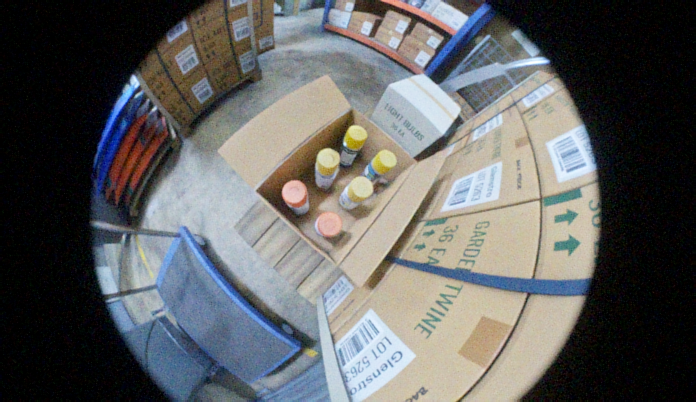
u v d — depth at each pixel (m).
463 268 0.166
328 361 0.197
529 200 0.113
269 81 0.776
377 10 0.692
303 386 0.482
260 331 0.453
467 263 0.165
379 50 1.097
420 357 0.111
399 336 0.162
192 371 0.197
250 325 0.448
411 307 0.192
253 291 0.619
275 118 0.333
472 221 0.211
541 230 0.077
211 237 0.604
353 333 0.239
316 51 0.911
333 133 0.501
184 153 0.598
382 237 0.300
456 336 0.101
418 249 0.300
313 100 0.371
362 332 0.224
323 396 0.368
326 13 0.720
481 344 0.071
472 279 0.137
